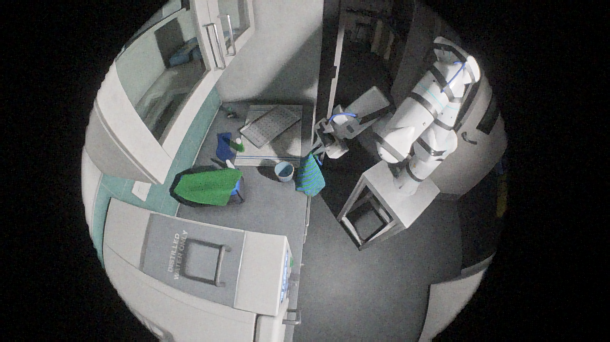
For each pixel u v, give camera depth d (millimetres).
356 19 3213
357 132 631
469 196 1776
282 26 740
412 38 1616
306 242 1627
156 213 372
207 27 376
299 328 1243
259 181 889
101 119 161
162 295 278
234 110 1138
